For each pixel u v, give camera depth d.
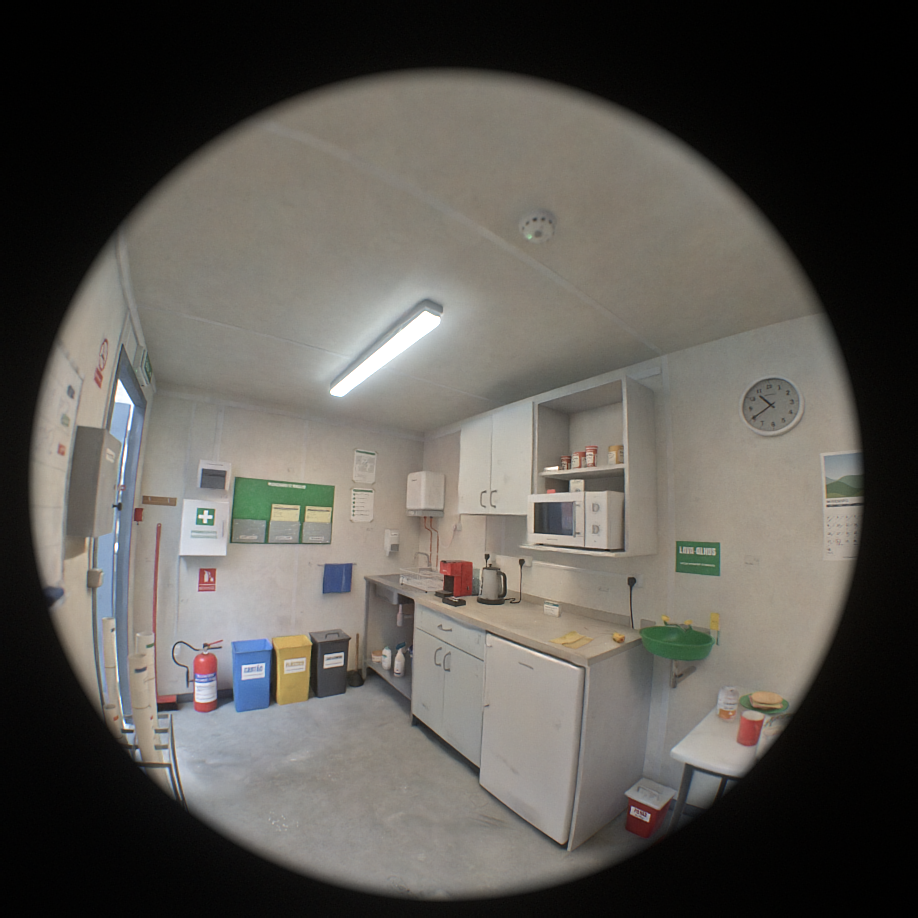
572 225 1.007
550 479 2.097
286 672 2.500
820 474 1.201
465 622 1.984
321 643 2.659
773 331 1.360
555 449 2.142
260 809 1.430
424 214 1.000
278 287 1.359
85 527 0.944
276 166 0.815
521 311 1.495
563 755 1.356
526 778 1.485
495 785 1.627
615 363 1.926
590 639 1.569
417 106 0.666
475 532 2.872
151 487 2.309
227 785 1.553
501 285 1.328
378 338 1.778
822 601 1.141
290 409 2.908
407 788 1.713
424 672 2.261
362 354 1.962
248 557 2.658
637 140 0.693
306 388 2.517
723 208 0.838
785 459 1.316
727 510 1.491
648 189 0.839
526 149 0.770
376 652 3.062
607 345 1.734
